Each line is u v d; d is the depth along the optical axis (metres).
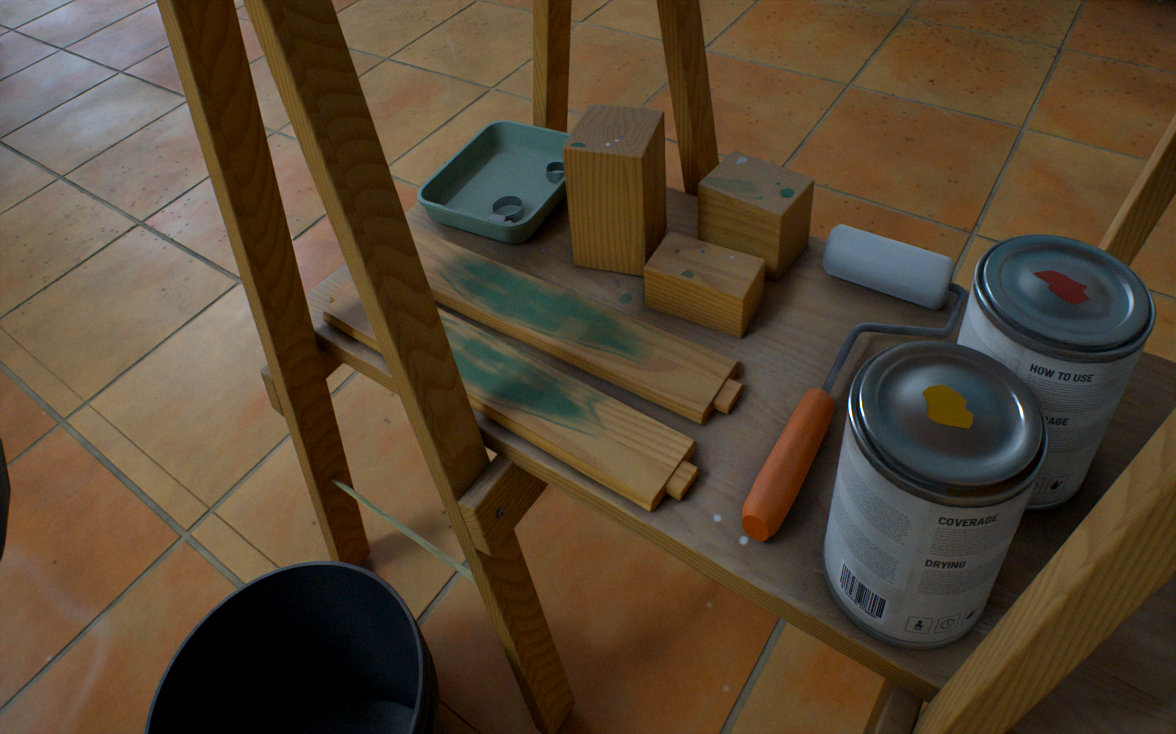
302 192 1.441
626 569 0.859
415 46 1.821
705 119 0.743
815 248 0.690
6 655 0.856
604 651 0.798
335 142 0.436
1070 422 0.446
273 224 0.575
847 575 0.446
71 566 0.930
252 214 0.555
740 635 0.795
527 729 0.752
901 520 0.389
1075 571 0.284
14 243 1.434
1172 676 0.417
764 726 0.732
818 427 0.526
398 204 0.479
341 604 0.692
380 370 0.641
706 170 0.762
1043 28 1.601
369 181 0.459
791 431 0.521
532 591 0.665
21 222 1.482
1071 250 0.470
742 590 0.493
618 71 1.635
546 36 0.773
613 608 0.829
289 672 0.721
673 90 0.718
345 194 0.447
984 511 0.369
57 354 1.203
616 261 0.684
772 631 0.795
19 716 0.806
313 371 0.683
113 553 0.937
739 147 1.396
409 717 0.764
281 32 0.398
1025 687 0.319
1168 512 0.240
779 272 0.662
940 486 0.374
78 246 1.402
